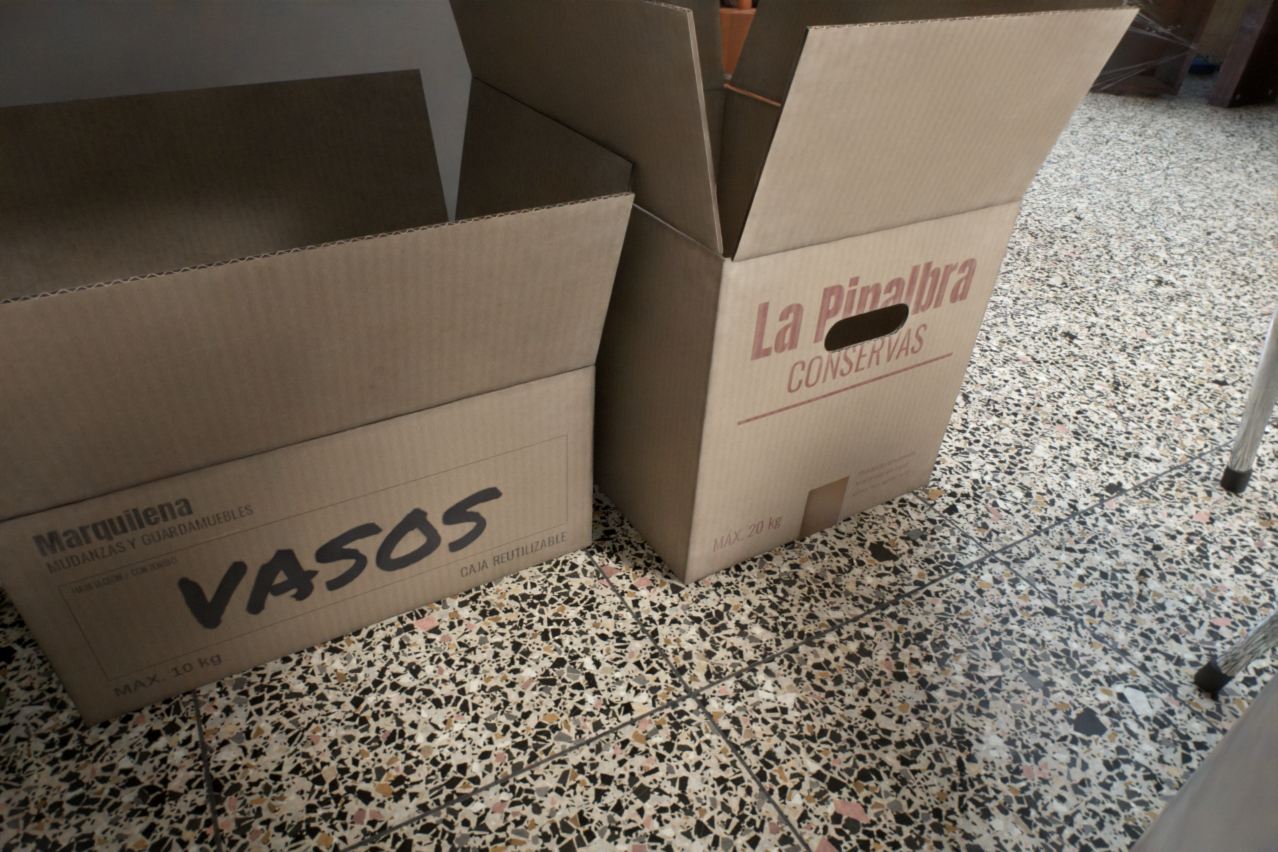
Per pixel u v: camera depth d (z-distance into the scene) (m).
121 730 0.568
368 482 0.574
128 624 0.539
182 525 0.520
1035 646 0.650
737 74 0.902
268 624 0.598
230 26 0.868
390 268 0.454
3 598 0.664
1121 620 0.675
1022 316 1.133
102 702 0.562
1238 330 1.117
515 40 0.633
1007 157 0.583
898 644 0.649
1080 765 0.563
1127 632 0.664
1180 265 1.300
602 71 0.532
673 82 0.462
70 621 0.516
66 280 0.688
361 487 0.573
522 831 0.517
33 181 0.661
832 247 0.561
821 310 0.590
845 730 0.583
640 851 0.508
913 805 0.537
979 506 0.792
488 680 0.612
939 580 0.709
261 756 0.555
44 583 0.494
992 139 0.557
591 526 0.720
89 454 0.453
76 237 0.684
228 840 0.507
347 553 0.597
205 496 0.517
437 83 1.004
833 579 0.707
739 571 0.713
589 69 0.547
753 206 0.490
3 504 0.450
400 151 0.792
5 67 0.795
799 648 0.644
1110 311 1.155
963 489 0.813
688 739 0.575
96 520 0.489
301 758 0.555
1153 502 0.803
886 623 0.667
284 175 0.749
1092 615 0.679
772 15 0.860
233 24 0.868
